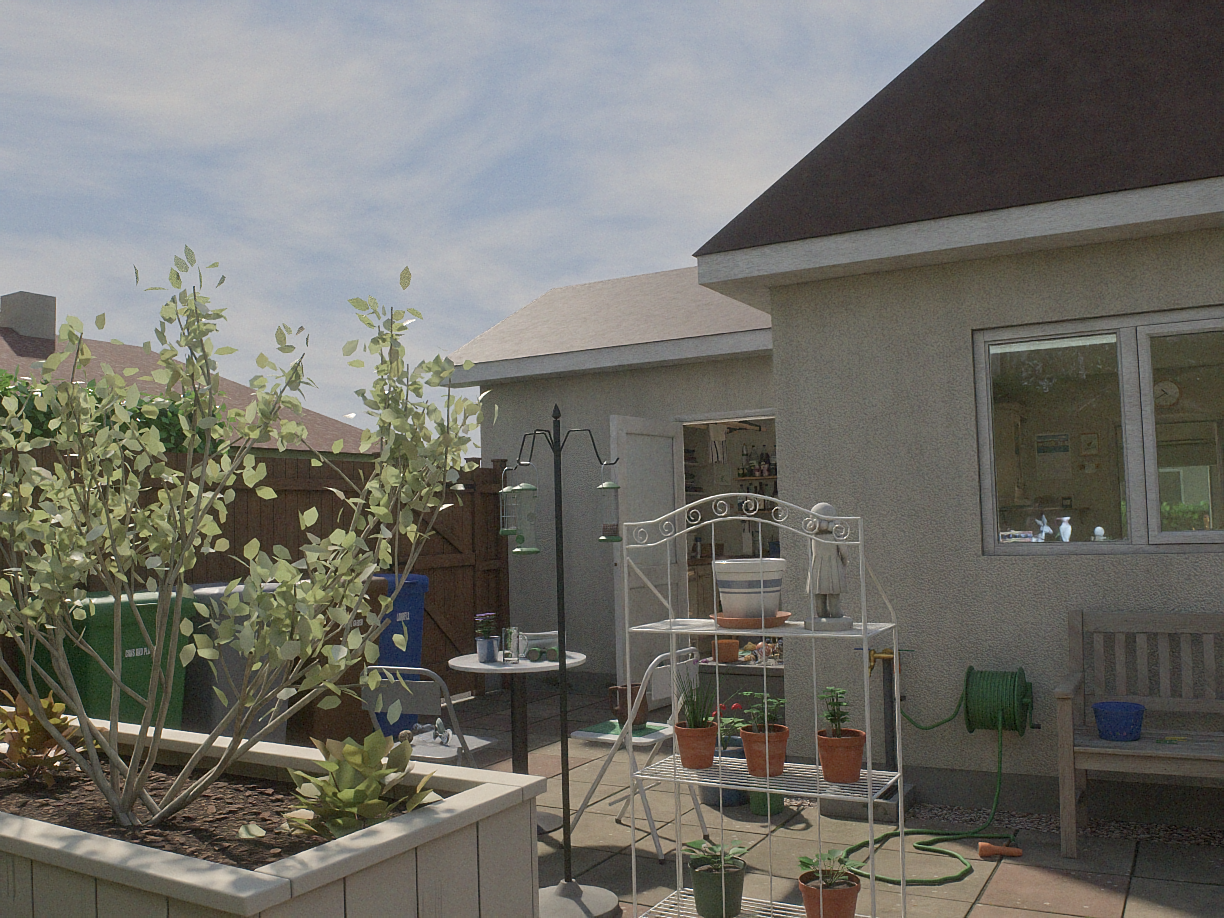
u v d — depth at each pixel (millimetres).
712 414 7557
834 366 4993
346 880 1321
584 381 8121
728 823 4475
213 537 5976
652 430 7342
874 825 4372
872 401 4895
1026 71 4316
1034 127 4294
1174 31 4037
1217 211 3961
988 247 4464
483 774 1731
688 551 10199
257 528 6262
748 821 4495
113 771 1735
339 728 5766
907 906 3441
